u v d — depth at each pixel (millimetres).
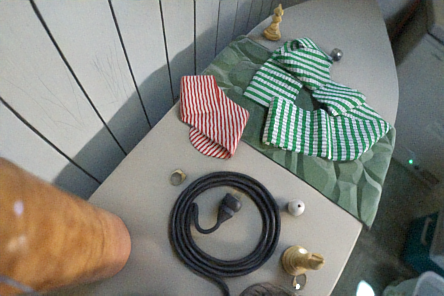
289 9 525
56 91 262
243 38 456
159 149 350
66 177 369
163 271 277
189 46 474
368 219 308
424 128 992
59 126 298
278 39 463
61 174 353
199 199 320
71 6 212
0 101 200
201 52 532
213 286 271
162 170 336
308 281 274
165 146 352
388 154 356
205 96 387
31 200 109
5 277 86
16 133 238
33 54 207
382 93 422
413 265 983
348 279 1004
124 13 282
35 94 236
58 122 292
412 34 848
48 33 216
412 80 880
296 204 299
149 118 512
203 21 456
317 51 416
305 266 241
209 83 397
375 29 525
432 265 850
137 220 304
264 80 408
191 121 369
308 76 397
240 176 332
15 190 103
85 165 401
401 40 987
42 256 110
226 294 263
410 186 1230
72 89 284
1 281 84
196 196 318
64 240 133
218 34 547
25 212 102
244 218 311
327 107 387
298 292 268
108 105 368
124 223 301
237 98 393
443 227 839
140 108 457
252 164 345
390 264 1027
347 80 430
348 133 363
